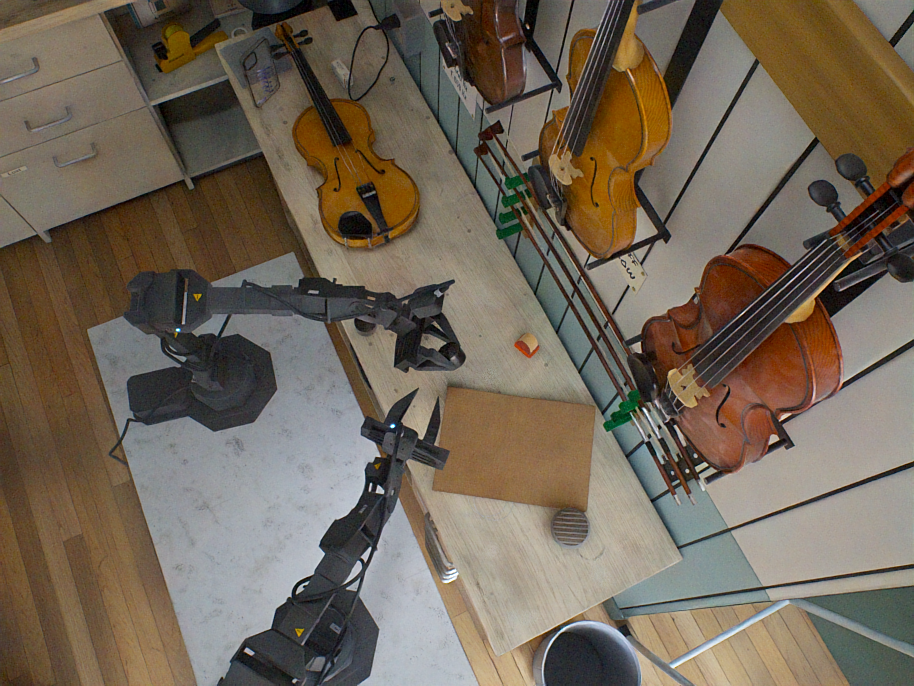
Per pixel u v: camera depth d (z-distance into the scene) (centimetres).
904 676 189.9
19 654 214.1
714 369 74.8
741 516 117.2
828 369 66.8
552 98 119.3
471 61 110.0
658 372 94.5
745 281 69.7
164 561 152.9
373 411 242.2
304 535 155.5
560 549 145.0
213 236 262.6
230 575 152.3
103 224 263.0
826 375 67.0
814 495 95.8
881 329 73.1
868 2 59.9
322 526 156.2
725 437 85.0
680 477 120.4
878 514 85.2
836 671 218.9
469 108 156.6
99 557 224.0
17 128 210.3
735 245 90.0
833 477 90.3
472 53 107.9
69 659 214.0
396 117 179.1
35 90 202.3
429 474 149.4
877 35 59.3
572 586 142.7
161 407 158.8
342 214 157.8
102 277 256.1
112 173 241.9
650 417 123.7
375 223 159.5
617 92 76.8
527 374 157.3
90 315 250.9
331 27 188.0
